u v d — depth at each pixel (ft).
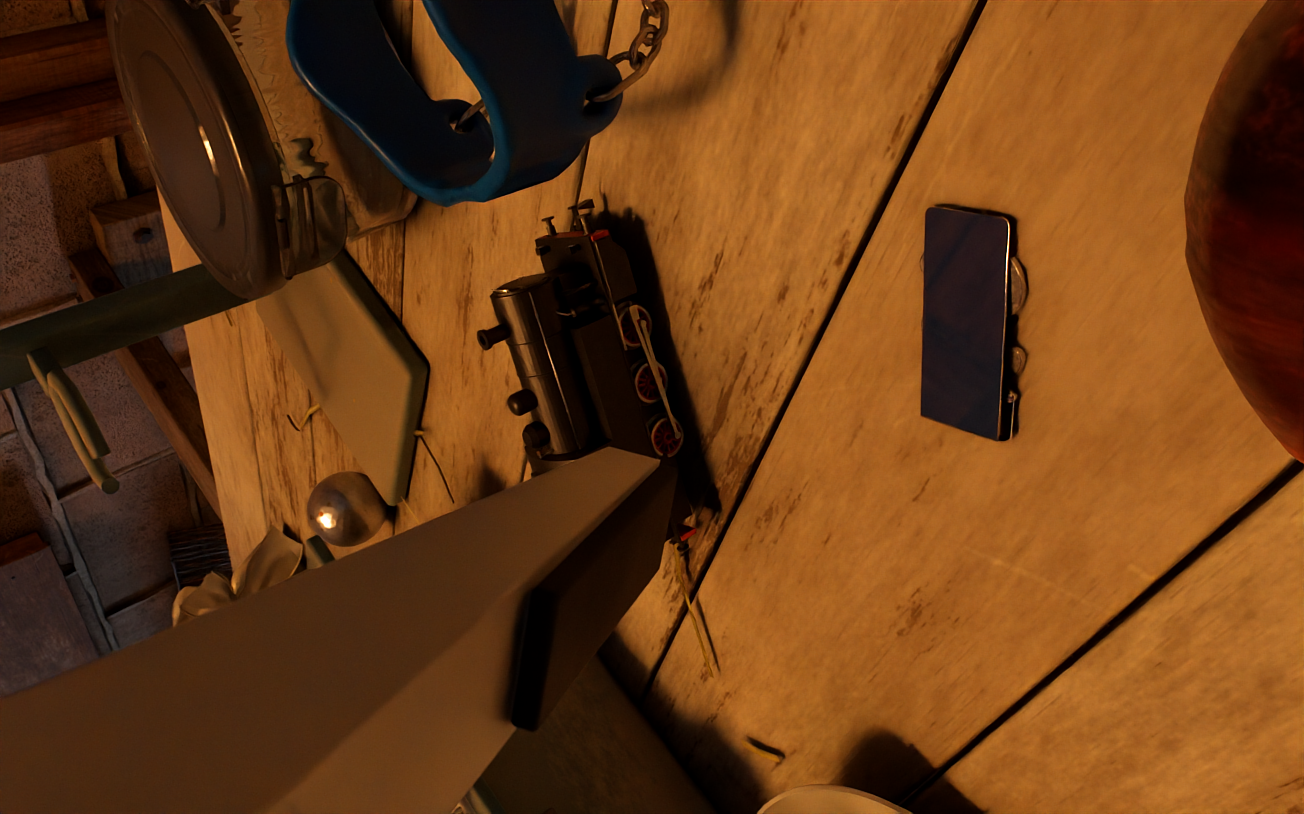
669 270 1.016
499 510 0.266
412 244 1.444
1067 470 0.749
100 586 6.341
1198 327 0.632
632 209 1.022
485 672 0.219
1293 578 0.651
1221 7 0.552
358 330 1.627
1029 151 0.671
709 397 1.051
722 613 1.204
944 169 0.726
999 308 0.720
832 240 0.835
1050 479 0.764
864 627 1.008
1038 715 0.873
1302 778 0.703
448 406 1.579
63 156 4.212
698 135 0.906
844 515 0.963
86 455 1.644
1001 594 0.850
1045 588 0.811
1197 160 0.398
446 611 0.209
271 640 0.186
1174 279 0.632
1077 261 0.676
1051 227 0.681
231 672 0.174
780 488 1.021
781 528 1.047
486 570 0.230
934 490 0.860
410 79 0.917
